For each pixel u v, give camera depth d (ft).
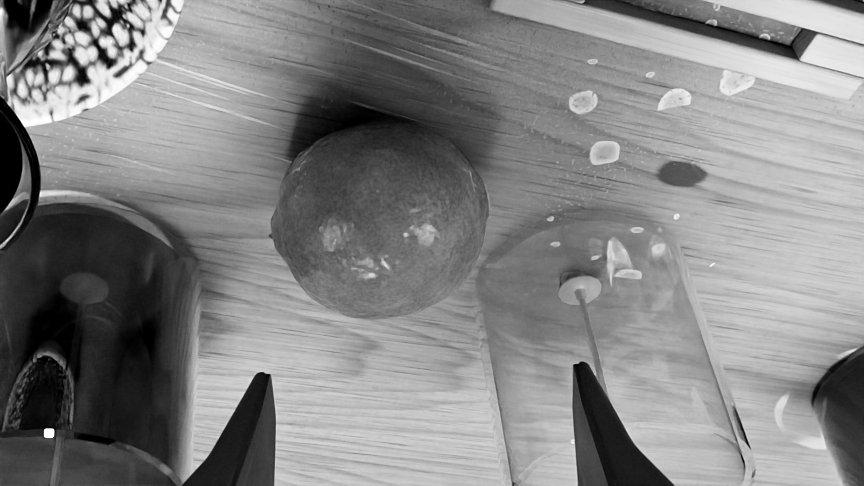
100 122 1.039
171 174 1.094
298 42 0.995
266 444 0.706
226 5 0.959
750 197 1.199
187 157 1.080
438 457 1.514
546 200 1.172
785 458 1.605
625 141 1.121
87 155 1.066
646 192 1.178
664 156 1.142
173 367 1.037
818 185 1.195
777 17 0.993
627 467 0.624
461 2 0.981
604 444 0.644
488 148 1.110
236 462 0.643
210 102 1.034
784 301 1.337
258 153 1.085
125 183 1.097
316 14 0.975
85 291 1.017
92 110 1.028
